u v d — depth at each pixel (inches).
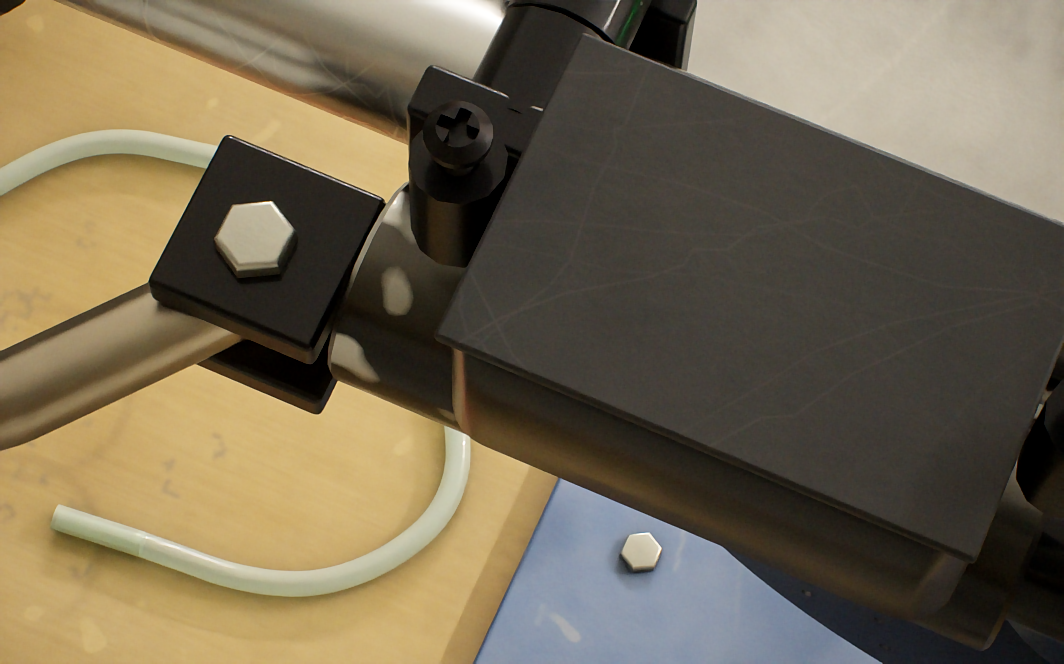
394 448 34.02
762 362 12.71
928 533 12.45
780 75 75.05
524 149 13.06
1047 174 74.18
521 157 13.04
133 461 33.93
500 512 33.76
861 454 12.57
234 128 35.40
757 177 13.01
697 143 13.07
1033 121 74.69
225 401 34.19
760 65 75.14
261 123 35.43
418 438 34.06
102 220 34.97
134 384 14.52
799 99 74.82
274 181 14.44
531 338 12.74
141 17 15.15
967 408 12.65
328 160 35.27
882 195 12.99
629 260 12.87
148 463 33.92
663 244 12.90
